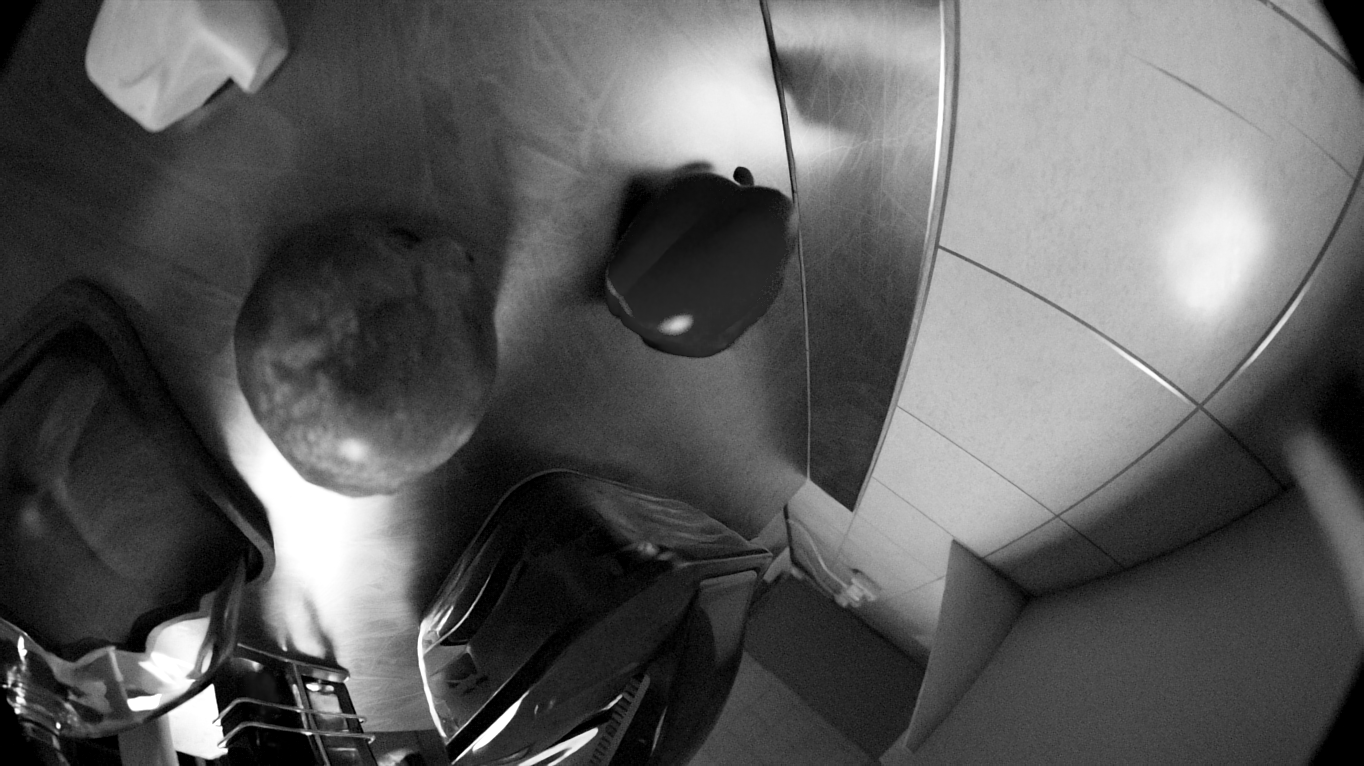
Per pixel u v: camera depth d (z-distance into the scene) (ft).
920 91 0.481
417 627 0.768
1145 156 0.279
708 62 0.556
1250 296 0.204
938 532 1.585
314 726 0.432
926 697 1.162
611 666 0.562
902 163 0.610
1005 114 0.435
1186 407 0.391
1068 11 0.236
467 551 0.753
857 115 0.605
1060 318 0.583
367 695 0.746
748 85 0.631
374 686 0.751
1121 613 0.575
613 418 0.870
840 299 1.032
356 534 0.557
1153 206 0.310
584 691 0.559
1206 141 0.176
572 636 0.499
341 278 0.289
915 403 1.162
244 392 0.267
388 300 0.326
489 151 0.439
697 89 0.575
